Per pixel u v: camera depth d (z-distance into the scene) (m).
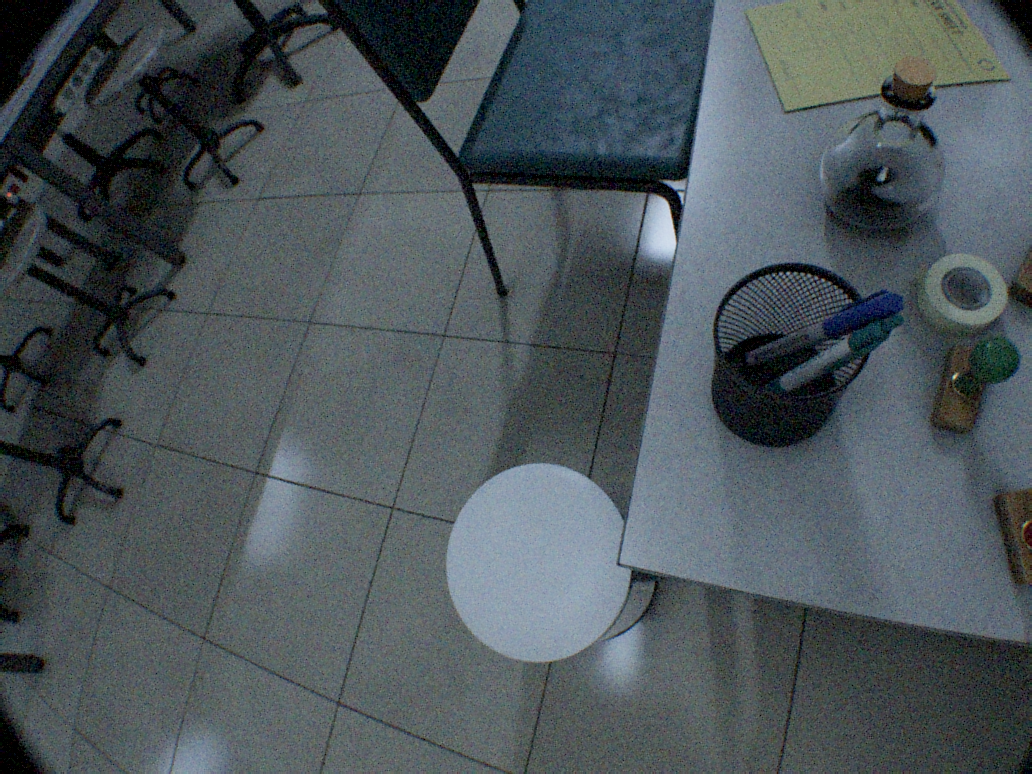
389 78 0.767
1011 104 0.378
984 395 0.326
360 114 1.798
